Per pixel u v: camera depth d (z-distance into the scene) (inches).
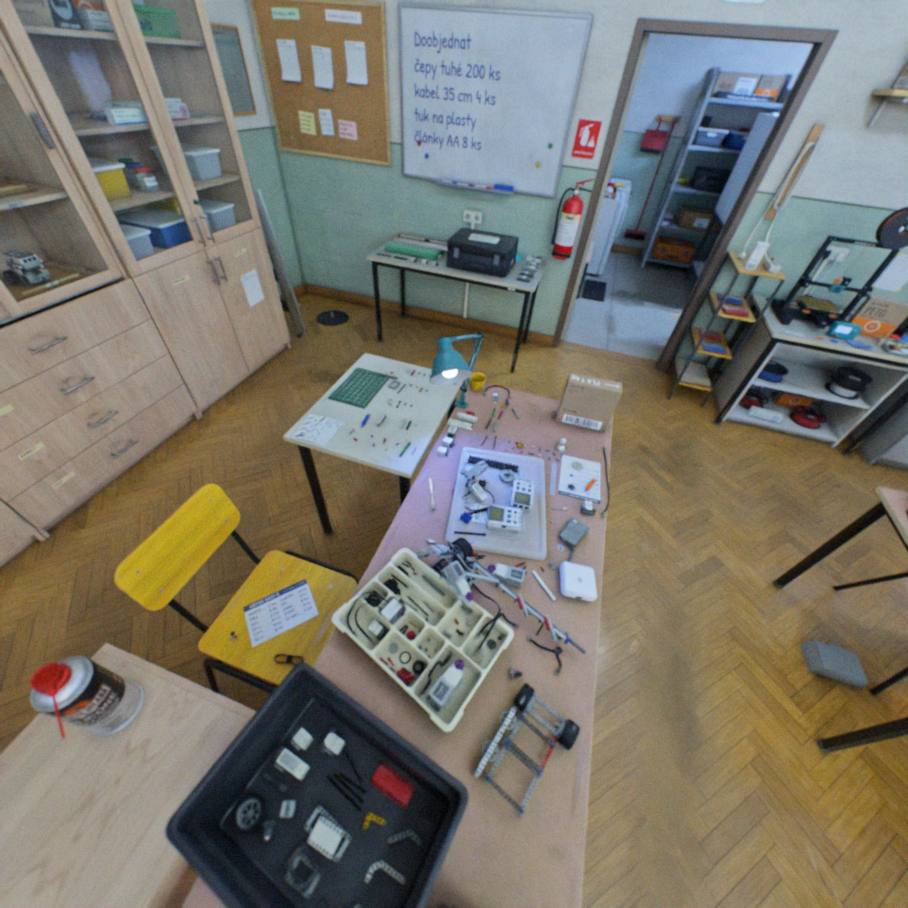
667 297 181.90
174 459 92.75
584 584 44.64
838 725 62.26
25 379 66.13
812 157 91.49
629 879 48.81
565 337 148.00
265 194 129.07
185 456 93.63
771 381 107.74
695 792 55.23
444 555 42.48
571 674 39.07
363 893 27.88
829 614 75.53
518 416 67.06
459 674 36.60
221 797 28.93
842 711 63.72
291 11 103.80
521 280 110.56
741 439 111.57
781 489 98.52
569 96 97.44
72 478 77.12
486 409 68.38
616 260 214.23
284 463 94.07
